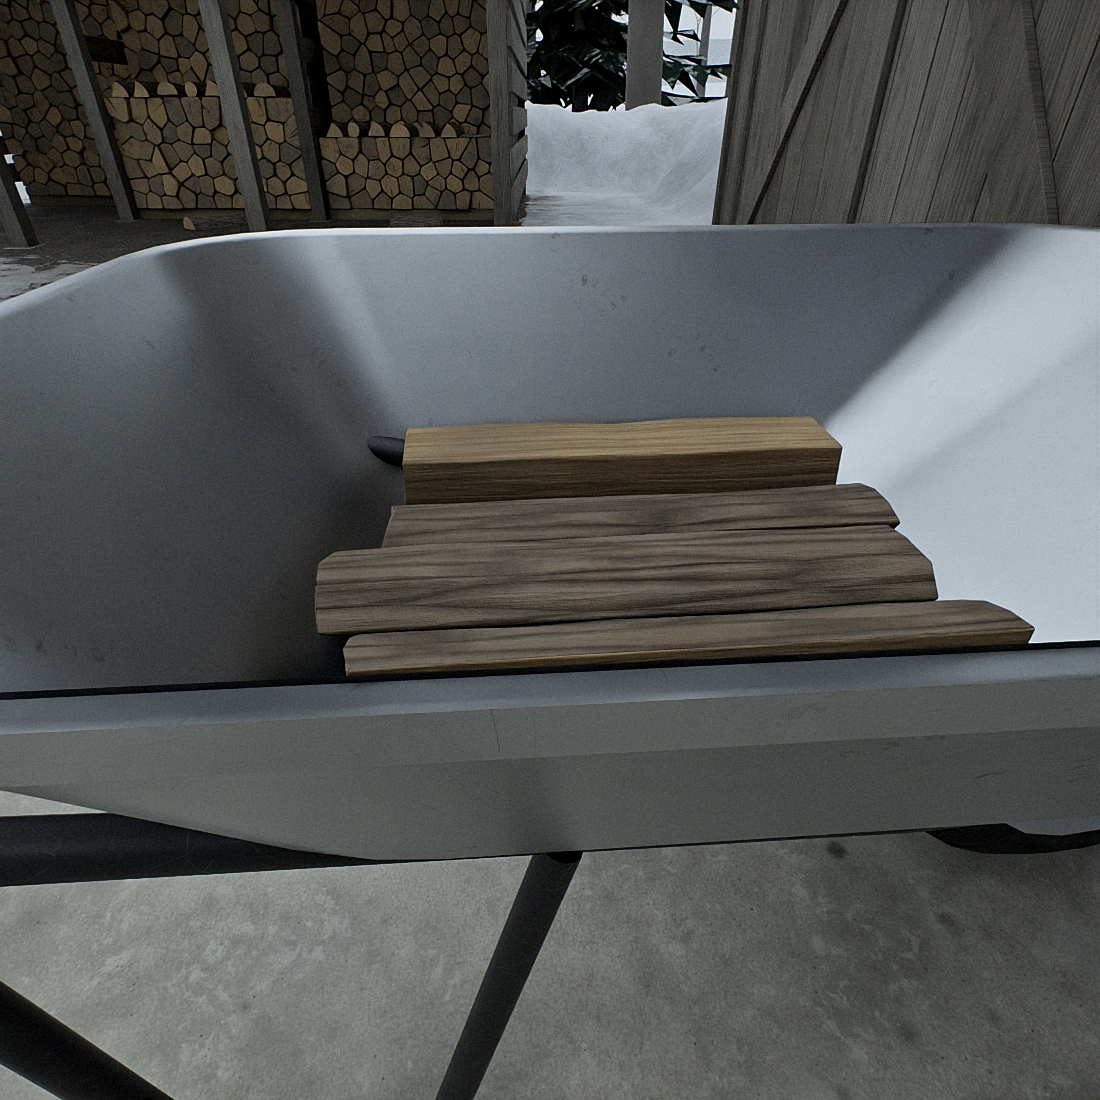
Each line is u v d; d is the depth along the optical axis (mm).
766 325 615
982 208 1212
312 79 4642
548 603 389
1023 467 509
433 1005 560
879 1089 512
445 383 607
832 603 401
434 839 254
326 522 514
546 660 340
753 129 2557
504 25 3130
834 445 560
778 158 2261
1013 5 1104
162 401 415
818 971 583
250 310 544
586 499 504
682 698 115
